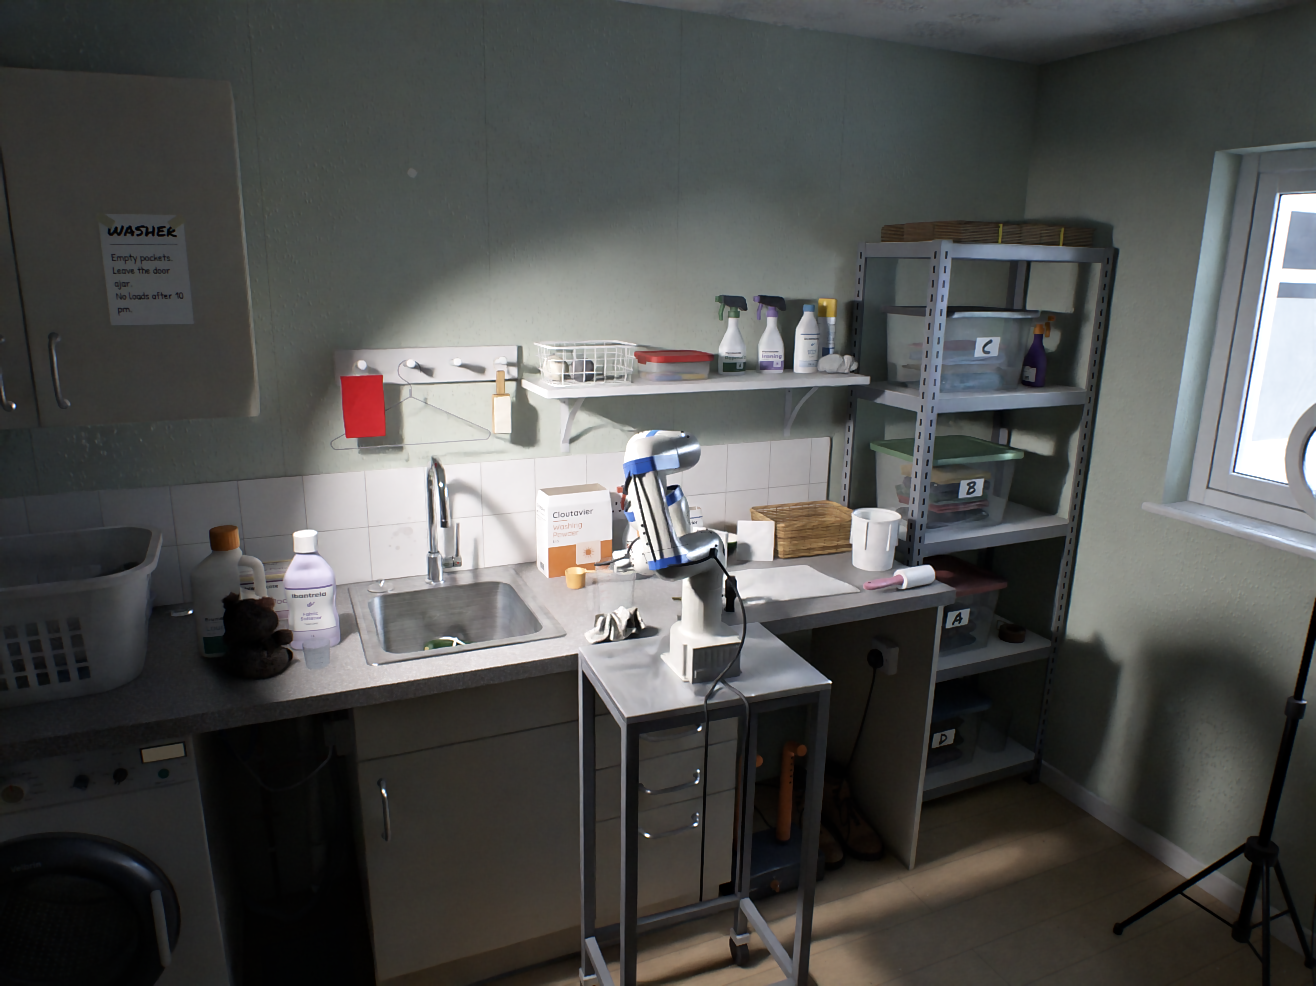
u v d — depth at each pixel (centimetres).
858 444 283.1
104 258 164.0
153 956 169.2
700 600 170.0
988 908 239.8
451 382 226.2
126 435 199.1
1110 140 255.8
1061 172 273.0
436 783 187.4
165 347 171.9
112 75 157.7
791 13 228.3
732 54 235.3
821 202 256.9
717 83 235.6
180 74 186.6
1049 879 251.5
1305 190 218.3
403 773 183.7
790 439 271.4
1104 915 236.9
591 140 225.8
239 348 177.3
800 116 247.6
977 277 286.6
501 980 213.3
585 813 192.3
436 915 195.1
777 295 258.3
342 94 200.3
